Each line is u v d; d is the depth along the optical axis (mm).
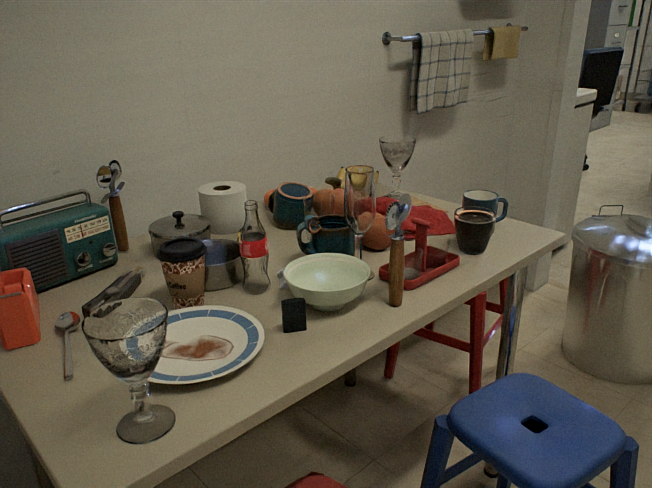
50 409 742
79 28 1113
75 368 826
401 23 1728
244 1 1342
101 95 1179
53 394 771
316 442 1680
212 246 1132
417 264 1087
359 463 1599
